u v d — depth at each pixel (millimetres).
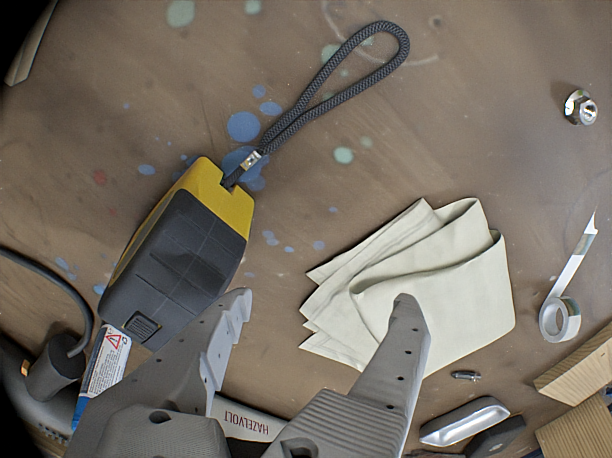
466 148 164
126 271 102
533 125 161
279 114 141
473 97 149
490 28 129
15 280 161
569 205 197
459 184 176
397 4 120
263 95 135
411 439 391
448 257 185
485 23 127
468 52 135
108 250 164
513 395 363
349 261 188
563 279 240
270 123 143
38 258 156
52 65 98
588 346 318
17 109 102
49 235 149
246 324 214
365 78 136
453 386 311
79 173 134
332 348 237
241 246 132
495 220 194
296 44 125
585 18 125
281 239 180
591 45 135
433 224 179
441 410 344
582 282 250
